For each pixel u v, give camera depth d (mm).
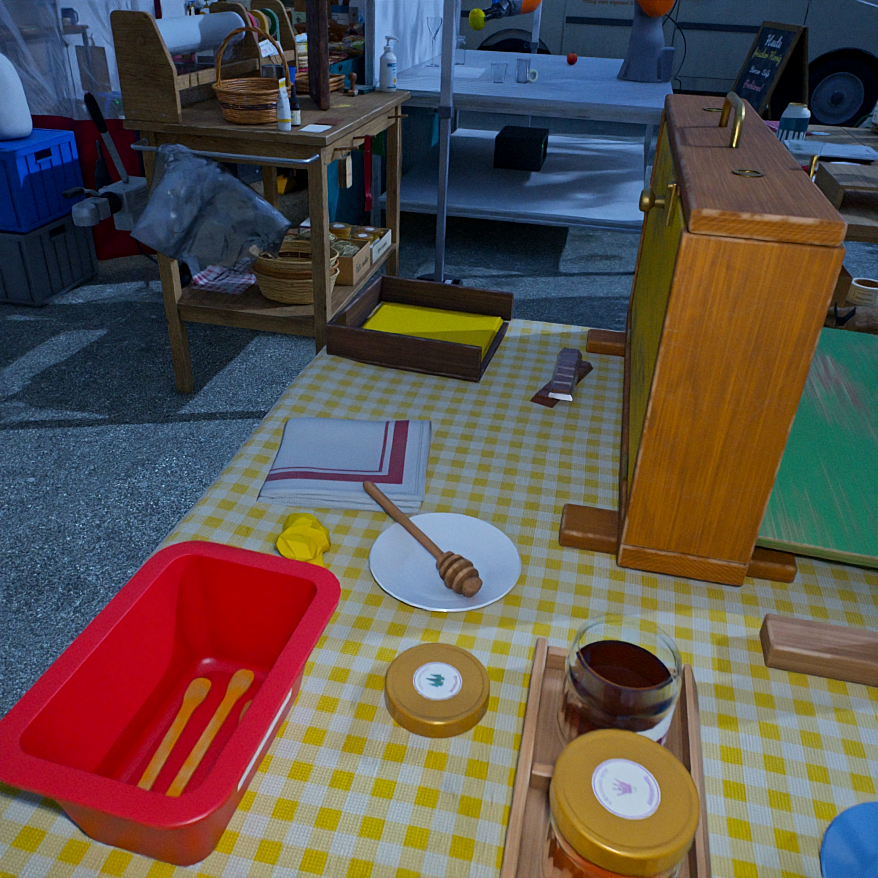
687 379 539
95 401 2417
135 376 2567
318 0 2134
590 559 665
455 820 459
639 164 4503
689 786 386
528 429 846
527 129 4422
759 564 642
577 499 739
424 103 3437
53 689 422
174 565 517
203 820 366
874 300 2490
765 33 5685
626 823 369
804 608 623
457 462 786
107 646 459
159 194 2162
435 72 3951
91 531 1882
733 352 523
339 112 2265
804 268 487
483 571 641
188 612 532
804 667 559
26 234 2881
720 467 567
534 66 4342
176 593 521
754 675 562
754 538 590
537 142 4183
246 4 5008
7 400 2403
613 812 373
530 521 707
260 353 2748
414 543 661
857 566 669
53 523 1902
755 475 564
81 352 2704
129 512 1950
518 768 458
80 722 439
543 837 442
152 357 2690
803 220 472
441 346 923
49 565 1773
